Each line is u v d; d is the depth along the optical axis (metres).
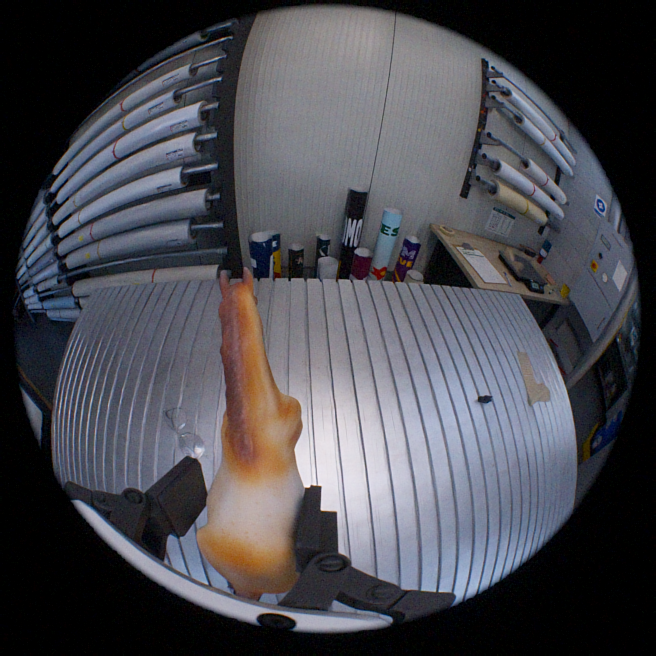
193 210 0.853
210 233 1.280
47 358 0.933
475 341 0.602
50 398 0.689
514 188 1.030
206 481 0.311
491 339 0.614
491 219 1.254
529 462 0.333
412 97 0.701
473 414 0.449
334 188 1.152
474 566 0.143
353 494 0.334
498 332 0.639
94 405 0.325
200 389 0.442
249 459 0.082
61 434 0.185
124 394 0.388
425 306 0.676
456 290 0.753
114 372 0.407
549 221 0.976
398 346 0.568
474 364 0.547
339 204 1.228
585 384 1.471
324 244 1.260
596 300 0.615
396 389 0.493
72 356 0.380
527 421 0.421
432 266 1.449
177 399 0.411
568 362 1.007
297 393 0.464
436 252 1.372
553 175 0.795
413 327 0.615
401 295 0.695
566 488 0.184
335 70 0.596
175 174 0.708
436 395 0.483
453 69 0.440
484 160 0.832
